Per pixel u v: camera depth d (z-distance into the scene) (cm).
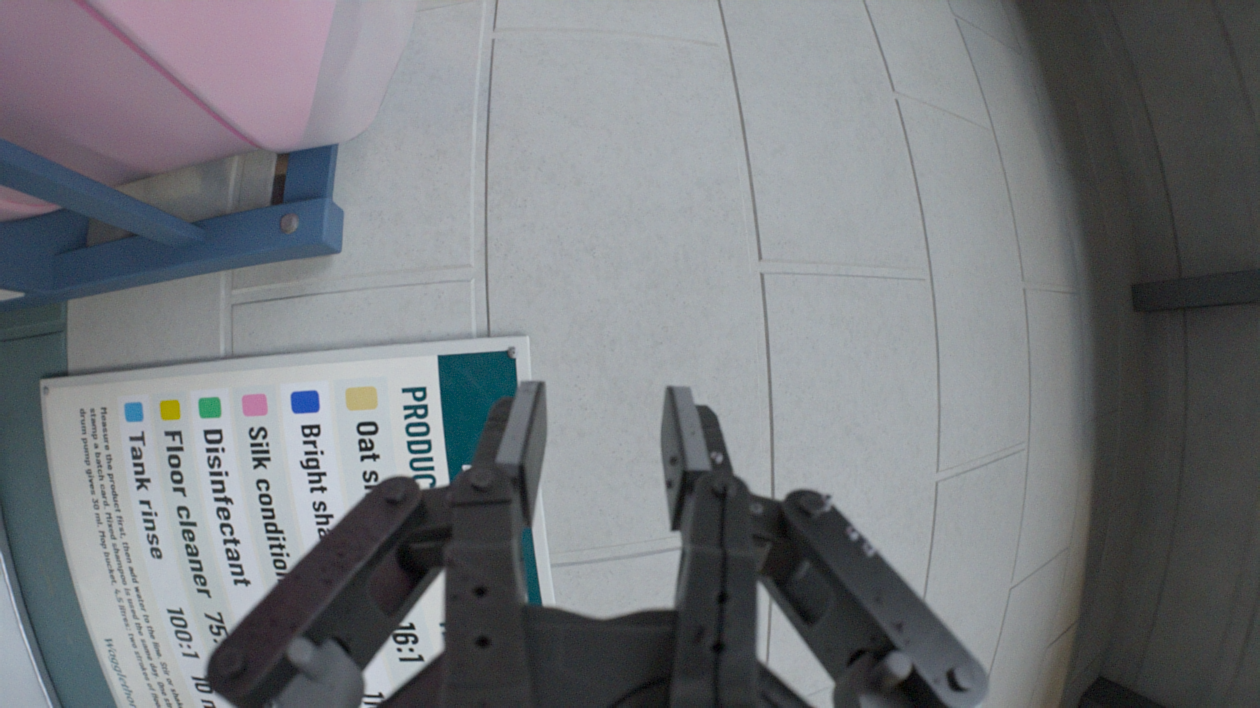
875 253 41.1
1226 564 43.2
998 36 50.7
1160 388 61.3
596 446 34.8
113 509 23.4
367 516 7.9
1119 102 59.6
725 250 37.2
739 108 37.9
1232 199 41.5
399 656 30.1
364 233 30.6
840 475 40.1
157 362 25.8
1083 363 53.8
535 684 5.6
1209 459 49.4
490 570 6.7
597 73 34.7
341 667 5.7
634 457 35.5
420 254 31.7
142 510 24.4
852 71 41.3
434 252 32.0
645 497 35.7
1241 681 35.5
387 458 30.4
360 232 30.5
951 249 44.1
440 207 32.0
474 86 32.3
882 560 7.7
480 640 5.8
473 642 5.6
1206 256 48.5
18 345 20.7
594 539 34.8
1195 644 45.7
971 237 45.2
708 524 8.6
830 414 39.7
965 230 44.9
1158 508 60.0
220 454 26.8
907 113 43.1
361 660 6.9
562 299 34.2
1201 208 47.8
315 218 25.5
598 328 34.9
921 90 44.0
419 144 31.4
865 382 40.7
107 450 23.4
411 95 31.1
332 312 30.1
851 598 7.1
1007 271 47.1
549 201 34.0
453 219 32.3
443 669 5.1
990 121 48.0
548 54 33.7
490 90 32.7
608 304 35.0
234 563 26.8
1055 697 58.2
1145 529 62.6
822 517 8.7
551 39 33.8
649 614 7.0
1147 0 45.2
